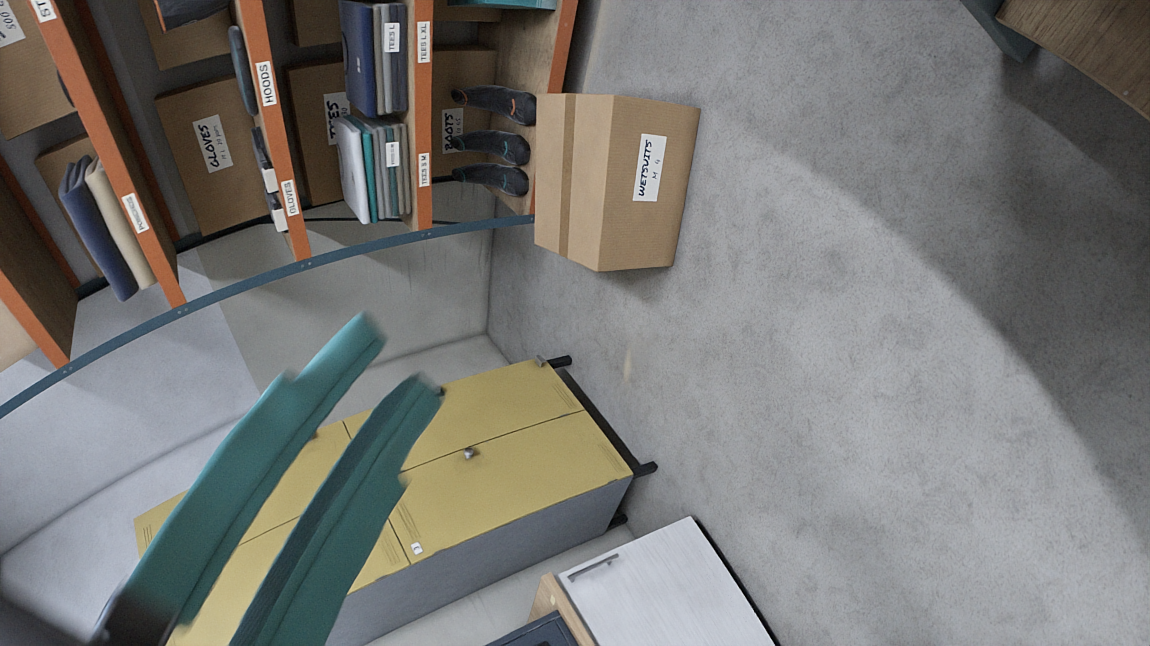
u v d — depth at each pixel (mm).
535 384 1555
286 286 1380
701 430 1282
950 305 543
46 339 682
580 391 1727
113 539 1537
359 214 988
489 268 1792
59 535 1488
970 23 220
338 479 109
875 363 733
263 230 1128
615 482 1488
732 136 655
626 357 1392
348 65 644
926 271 543
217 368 1510
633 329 1291
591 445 1506
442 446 1412
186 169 726
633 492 1766
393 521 1308
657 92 695
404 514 1319
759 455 1139
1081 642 575
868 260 620
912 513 824
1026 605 662
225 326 1372
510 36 732
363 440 113
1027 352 471
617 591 1312
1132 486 408
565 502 1440
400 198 987
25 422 1078
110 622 63
